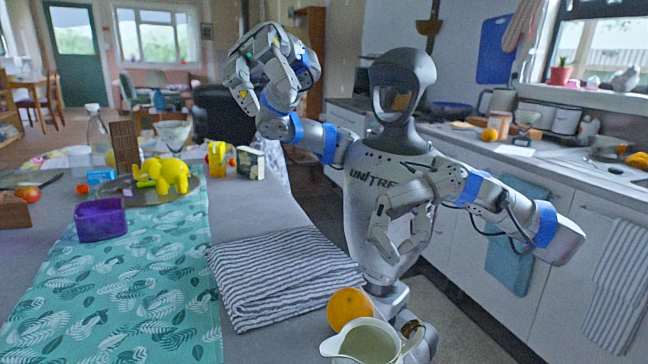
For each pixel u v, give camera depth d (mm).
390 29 3184
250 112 446
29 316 513
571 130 1692
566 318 1279
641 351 1068
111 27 6613
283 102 473
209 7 7150
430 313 1833
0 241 698
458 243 1769
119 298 557
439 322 1774
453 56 2490
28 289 567
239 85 439
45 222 778
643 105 1460
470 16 2314
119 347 468
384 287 801
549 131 1797
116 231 754
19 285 577
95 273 614
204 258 673
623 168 1329
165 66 7189
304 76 590
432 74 648
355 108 2670
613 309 1101
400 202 489
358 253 787
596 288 1147
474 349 1619
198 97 3563
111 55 6775
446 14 2515
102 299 553
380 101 2607
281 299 551
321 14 4446
